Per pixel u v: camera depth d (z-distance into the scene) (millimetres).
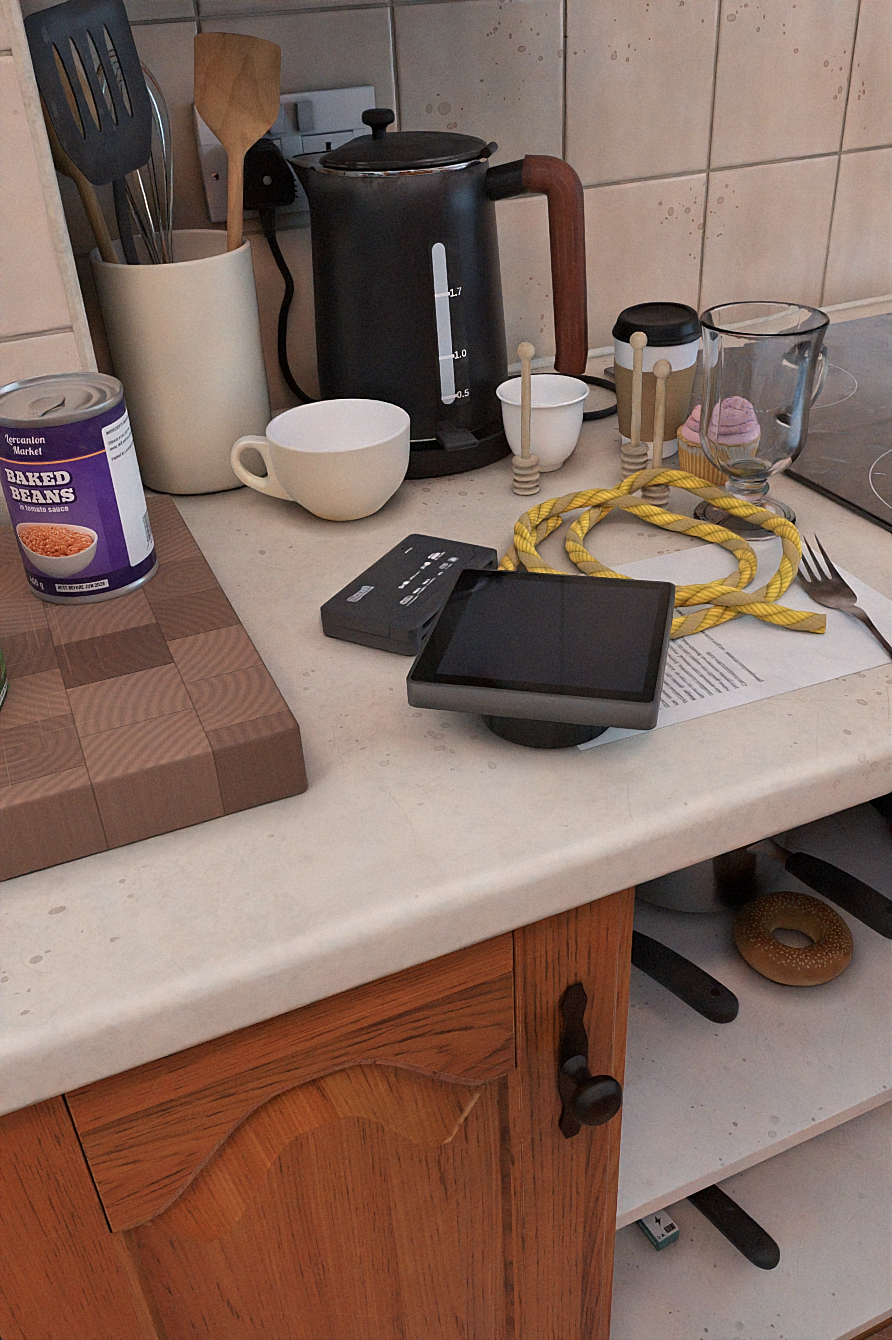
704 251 1113
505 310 1056
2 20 625
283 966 479
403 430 795
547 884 521
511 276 1042
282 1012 492
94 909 502
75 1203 524
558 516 793
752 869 1065
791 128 1086
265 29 865
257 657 595
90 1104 499
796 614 662
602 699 531
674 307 865
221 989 470
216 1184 569
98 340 923
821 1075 930
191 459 854
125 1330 584
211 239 869
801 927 1049
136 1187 536
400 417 828
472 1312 725
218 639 611
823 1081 925
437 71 930
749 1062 944
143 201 887
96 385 644
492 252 850
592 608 603
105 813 522
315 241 845
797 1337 1050
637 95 1009
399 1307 684
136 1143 522
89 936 488
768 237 1134
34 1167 503
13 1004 458
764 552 755
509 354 1079
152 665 592
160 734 540
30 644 616
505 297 1050
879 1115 1239
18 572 688
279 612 716
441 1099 612
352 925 489
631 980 1023
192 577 673
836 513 800
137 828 533
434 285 821
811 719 597
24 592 666
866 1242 1122
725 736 588
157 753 527
